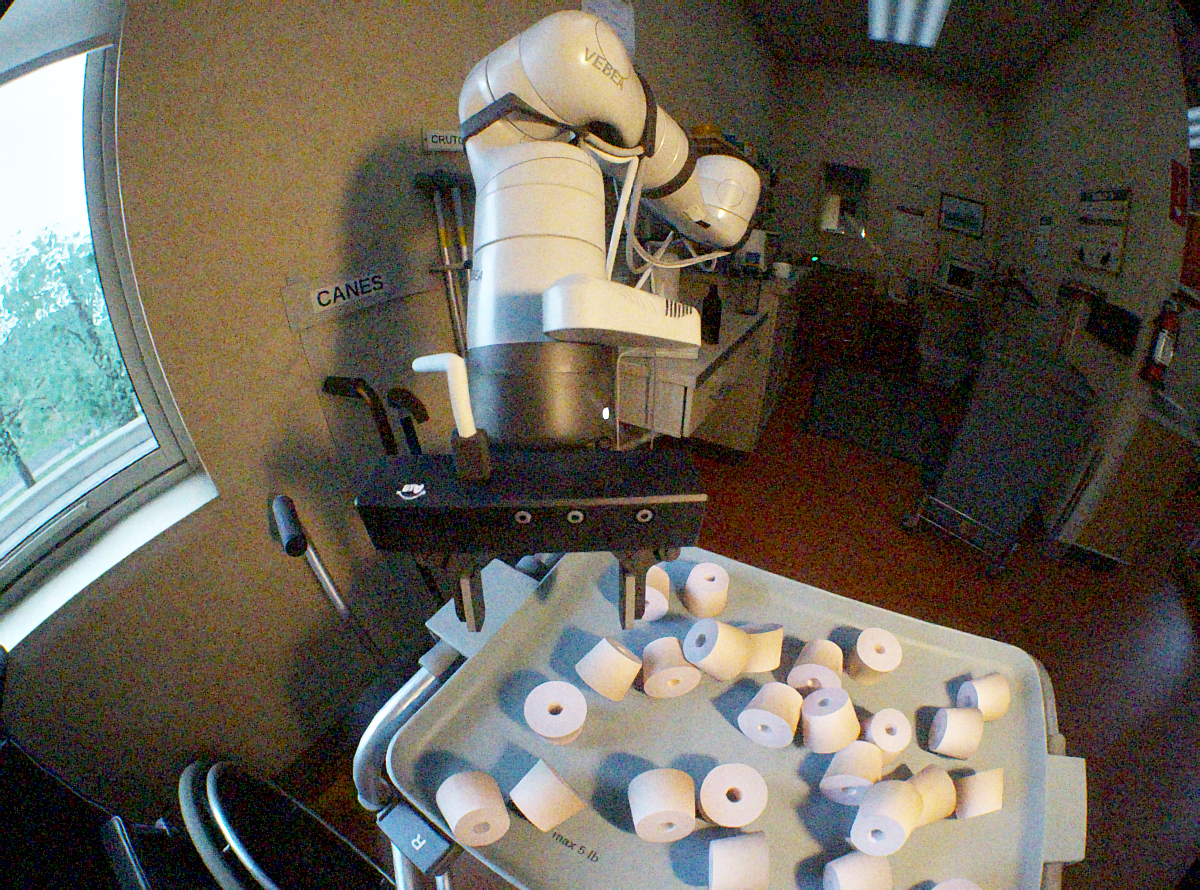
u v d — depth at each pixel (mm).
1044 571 1098
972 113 1796
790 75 2562
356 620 589
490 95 170
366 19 407
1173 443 569
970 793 127
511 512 129
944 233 2516
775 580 322
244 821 322
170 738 390
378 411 584
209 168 340
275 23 292
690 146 272
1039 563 1143
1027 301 1689
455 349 887
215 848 201
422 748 219
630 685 269
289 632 658
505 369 172
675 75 1278
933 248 2623
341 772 742
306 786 680
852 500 1673
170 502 472
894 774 176
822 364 3189
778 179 2533
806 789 185
